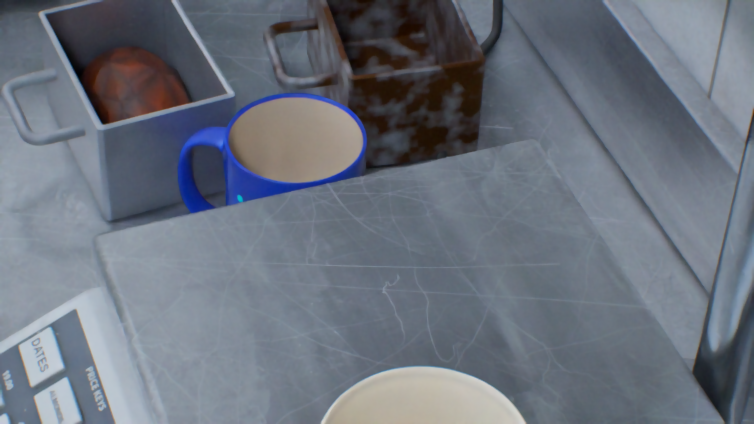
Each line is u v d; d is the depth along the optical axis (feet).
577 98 3.898
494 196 3.047
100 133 3.444
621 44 3.626
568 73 3.915
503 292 2.875
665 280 3.522
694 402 2.710
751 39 3.264
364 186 3.057
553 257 2.939
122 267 2.893
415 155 3.752
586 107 3.862
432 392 2.323
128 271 2.887
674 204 3.550
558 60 3.953
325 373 2.734
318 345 2.777
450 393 2.318
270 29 3.808
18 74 3.951
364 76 3.578
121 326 2.824
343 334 2.796
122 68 3.694
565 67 3.924
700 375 2.785
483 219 3.003
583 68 3.833
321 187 3.052
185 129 3.526
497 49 4.066
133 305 2.830
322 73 3.865
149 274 2.883
